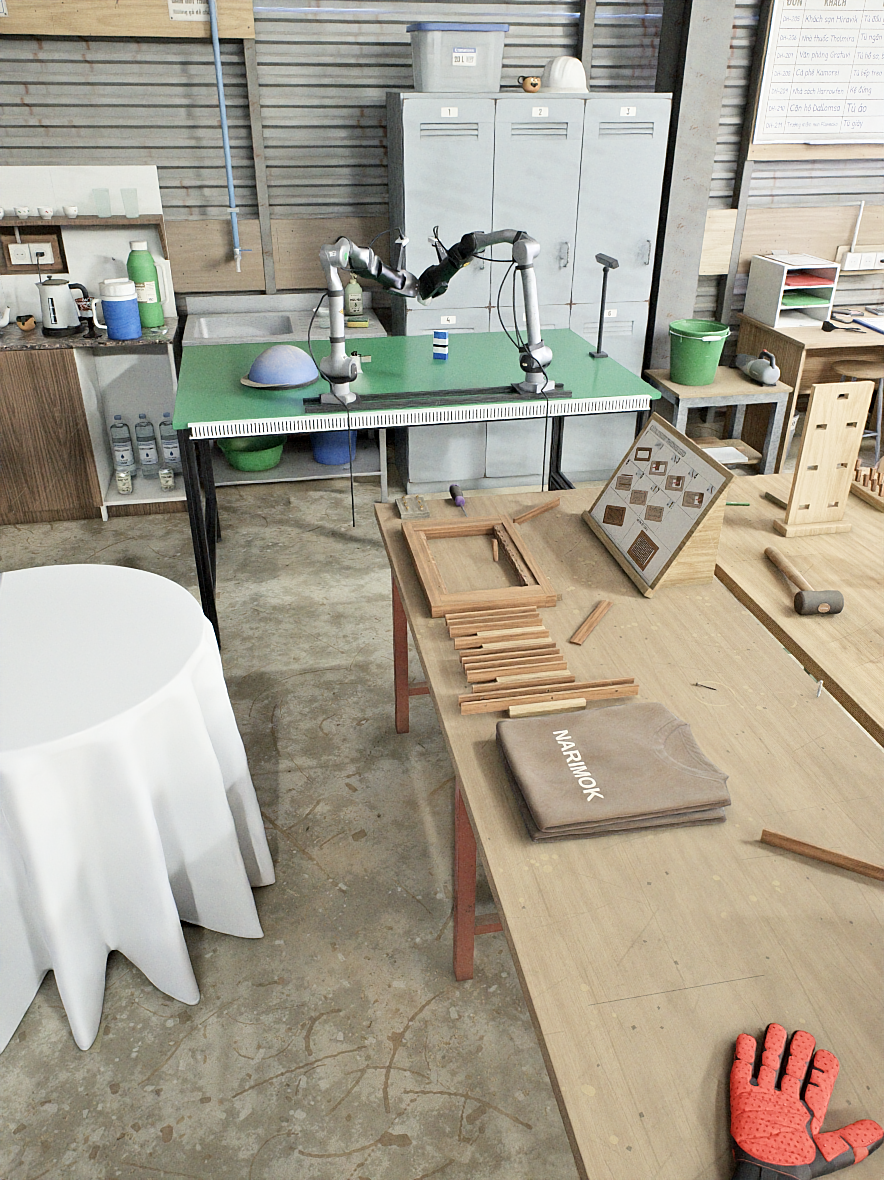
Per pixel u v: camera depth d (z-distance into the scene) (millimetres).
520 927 1293
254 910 2179
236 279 4425
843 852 1423
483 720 1714
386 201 4461
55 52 3934
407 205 3978
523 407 3106
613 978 1220
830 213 4838
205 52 4049
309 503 4551
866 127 4637
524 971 1229
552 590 2089
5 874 1871
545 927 1293
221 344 3797
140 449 4495
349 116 4277
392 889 2362
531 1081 1910
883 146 4711
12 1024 1980
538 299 4283
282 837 2524
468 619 1965
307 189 4390
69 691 1842
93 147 4130
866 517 2533
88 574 2284
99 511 4368
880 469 3148
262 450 4365
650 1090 1085
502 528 2397
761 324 4742
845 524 2435
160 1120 1837
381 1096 1881
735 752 1635
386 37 4137
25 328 4098
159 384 4527
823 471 2372
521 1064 1943
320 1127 1825
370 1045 1980
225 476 4396
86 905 1961
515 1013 2049
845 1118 1058
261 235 4354
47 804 1751
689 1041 1140
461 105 3833
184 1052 1965
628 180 4107
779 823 1478
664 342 4661
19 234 4160
